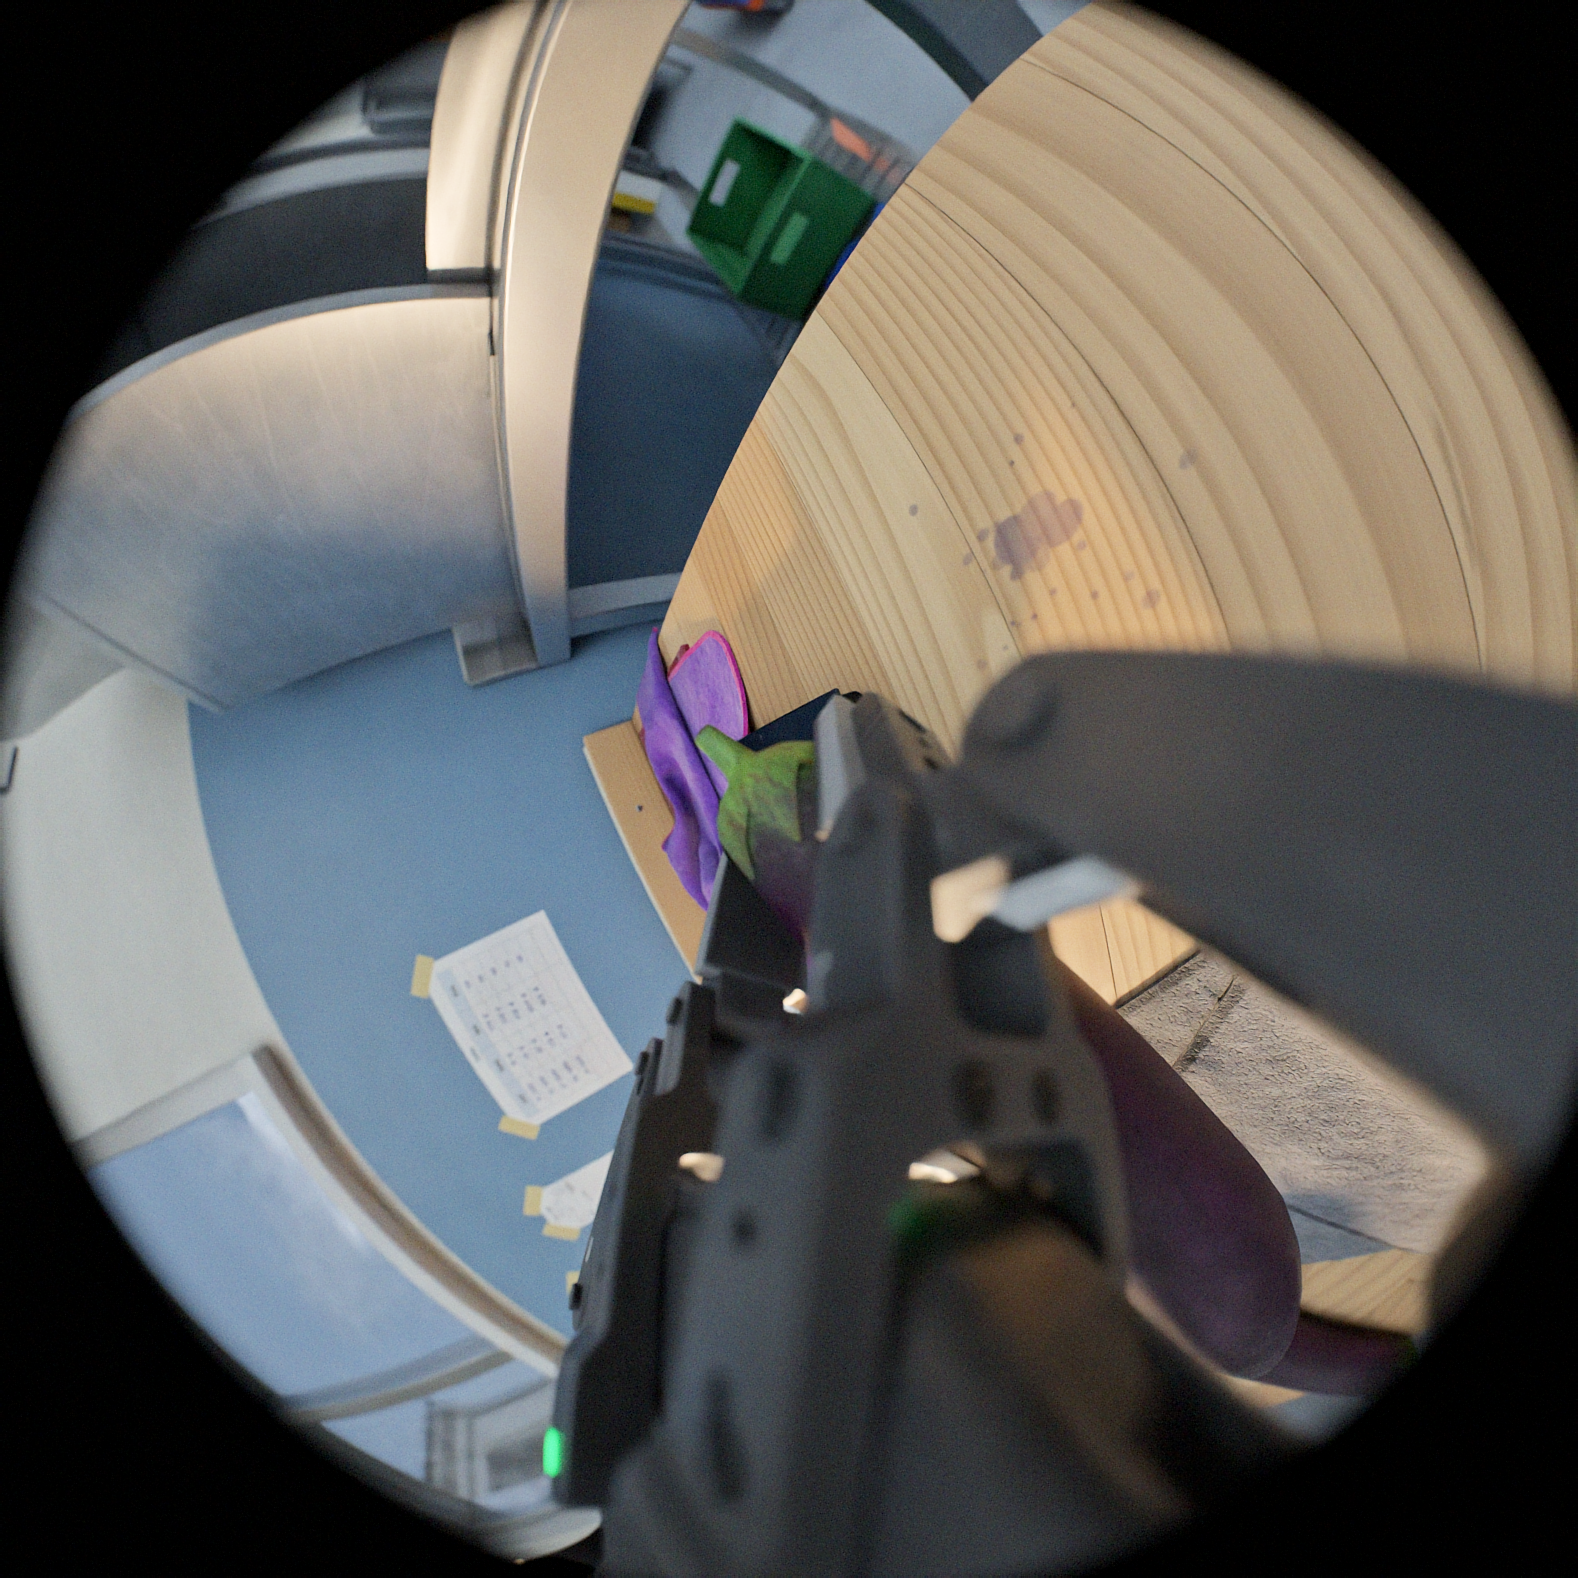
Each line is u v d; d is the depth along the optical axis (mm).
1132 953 83
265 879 183
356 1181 155
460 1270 176
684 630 219
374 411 95
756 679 177
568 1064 318
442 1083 244
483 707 339
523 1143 269
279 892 191
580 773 389
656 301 558
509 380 106
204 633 96
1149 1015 81
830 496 104
